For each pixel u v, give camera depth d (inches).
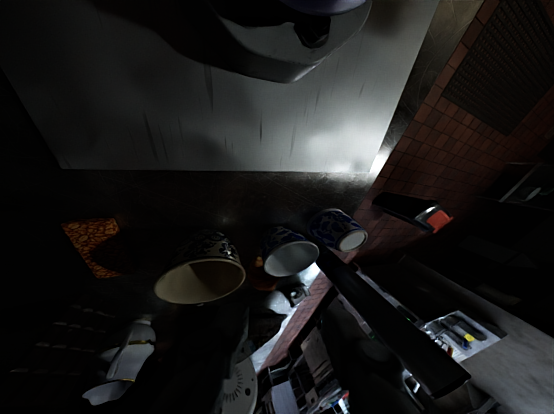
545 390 51.92
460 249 134.75
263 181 9.19
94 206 7.26
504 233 150.09
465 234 120.26
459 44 44.15
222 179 8.41
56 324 7.72
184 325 13.88
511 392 57.22
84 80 5.02
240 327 2.47
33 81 4.74
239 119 6.85
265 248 9.12
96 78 5.08
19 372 6.17
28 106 4.95
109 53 4.90
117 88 5.32
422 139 57.92
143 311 11.53
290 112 7.32
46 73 4.74
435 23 7.71
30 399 6.02
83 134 5.63
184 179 7.84
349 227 9.89
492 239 148.15
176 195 8.11
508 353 58.68
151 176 7.34
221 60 5.74
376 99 8.26
